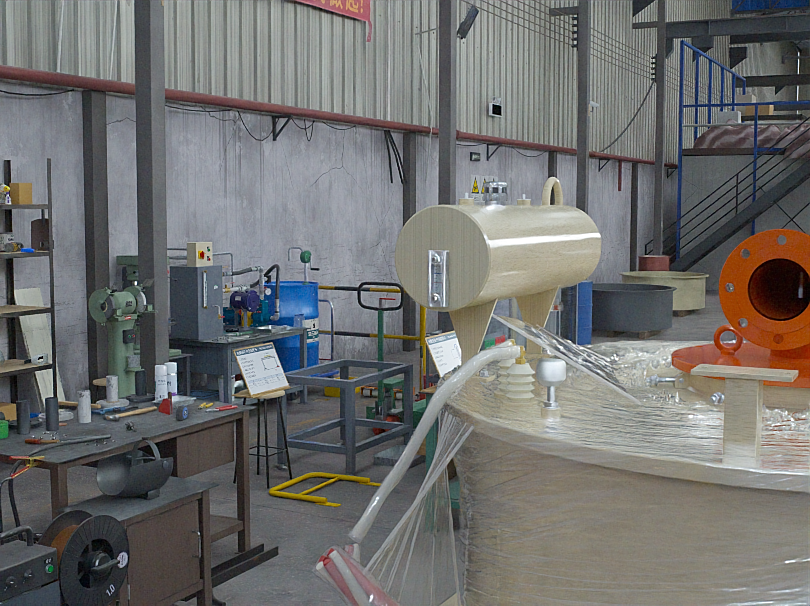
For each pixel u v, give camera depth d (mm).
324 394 10298
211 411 5375
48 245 7629
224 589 5061
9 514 6251
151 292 8111
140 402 5647
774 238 1916
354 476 7043
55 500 4381
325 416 9231
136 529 4270
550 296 2653
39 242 7648
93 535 2883
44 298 8026
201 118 9604
